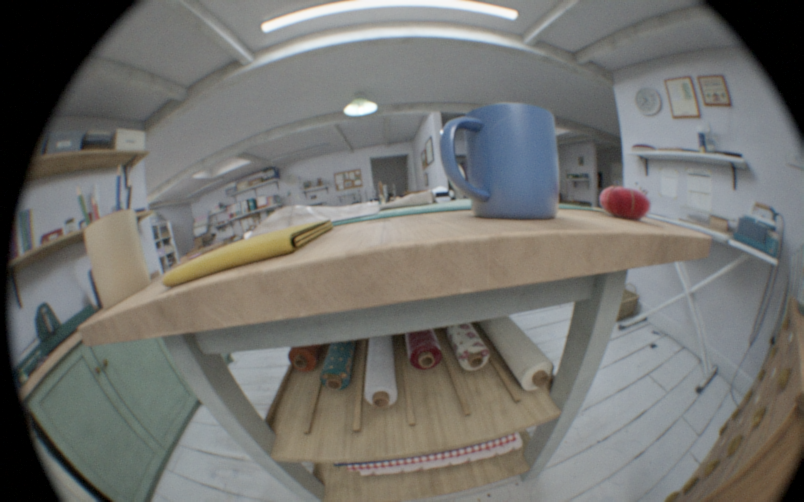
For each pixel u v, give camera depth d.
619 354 1.151
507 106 0.123
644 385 0.870
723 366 0.604
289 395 0.586
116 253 0.109
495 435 0.440
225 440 0.811
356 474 0.645
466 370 0.646
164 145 1.067
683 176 0.778
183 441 0.715
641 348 1.134
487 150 0.147
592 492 0.509
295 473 0.462
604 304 0.329
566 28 0.592
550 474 0.642
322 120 2.155
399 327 0.316
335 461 0.412
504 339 0.628
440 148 0.144
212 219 4.060
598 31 0.488
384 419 0.510
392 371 0.591
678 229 0.167
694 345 0.894
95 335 0.081
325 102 1.815
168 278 0.101
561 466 0.659
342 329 0.305
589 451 0.675
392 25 0.753
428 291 0.119
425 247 0.110
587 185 3.689
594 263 0.128
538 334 1.514
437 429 0.473
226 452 0.745
